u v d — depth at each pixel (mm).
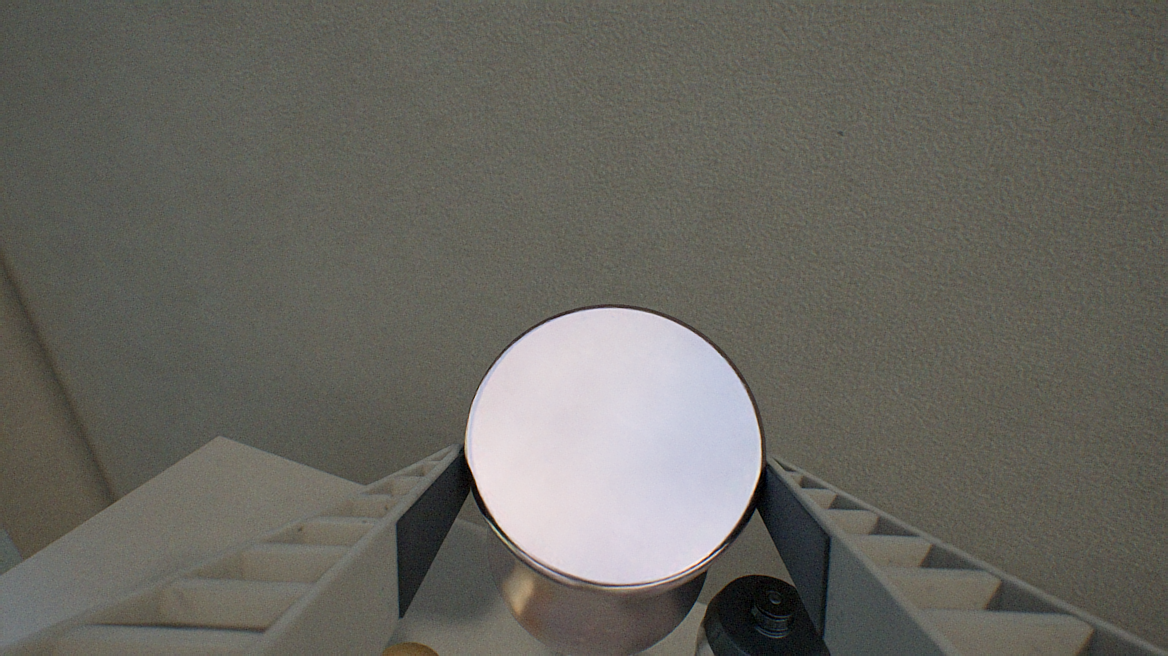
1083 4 378
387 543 113
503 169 594
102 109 799
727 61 473
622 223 568
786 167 488
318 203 714
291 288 801
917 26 416
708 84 485
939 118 433
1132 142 397
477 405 162
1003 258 455
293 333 840
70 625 78
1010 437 509
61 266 1014
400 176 649
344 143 660
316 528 115
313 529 115
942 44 414
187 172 784
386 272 718
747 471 154
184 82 718
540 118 556
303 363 860
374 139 642
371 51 597
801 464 602
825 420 571
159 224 856
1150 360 445
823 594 114
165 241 868
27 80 836
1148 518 493
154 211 848
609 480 153
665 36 483
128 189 850
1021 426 502
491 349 703
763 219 514
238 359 922
